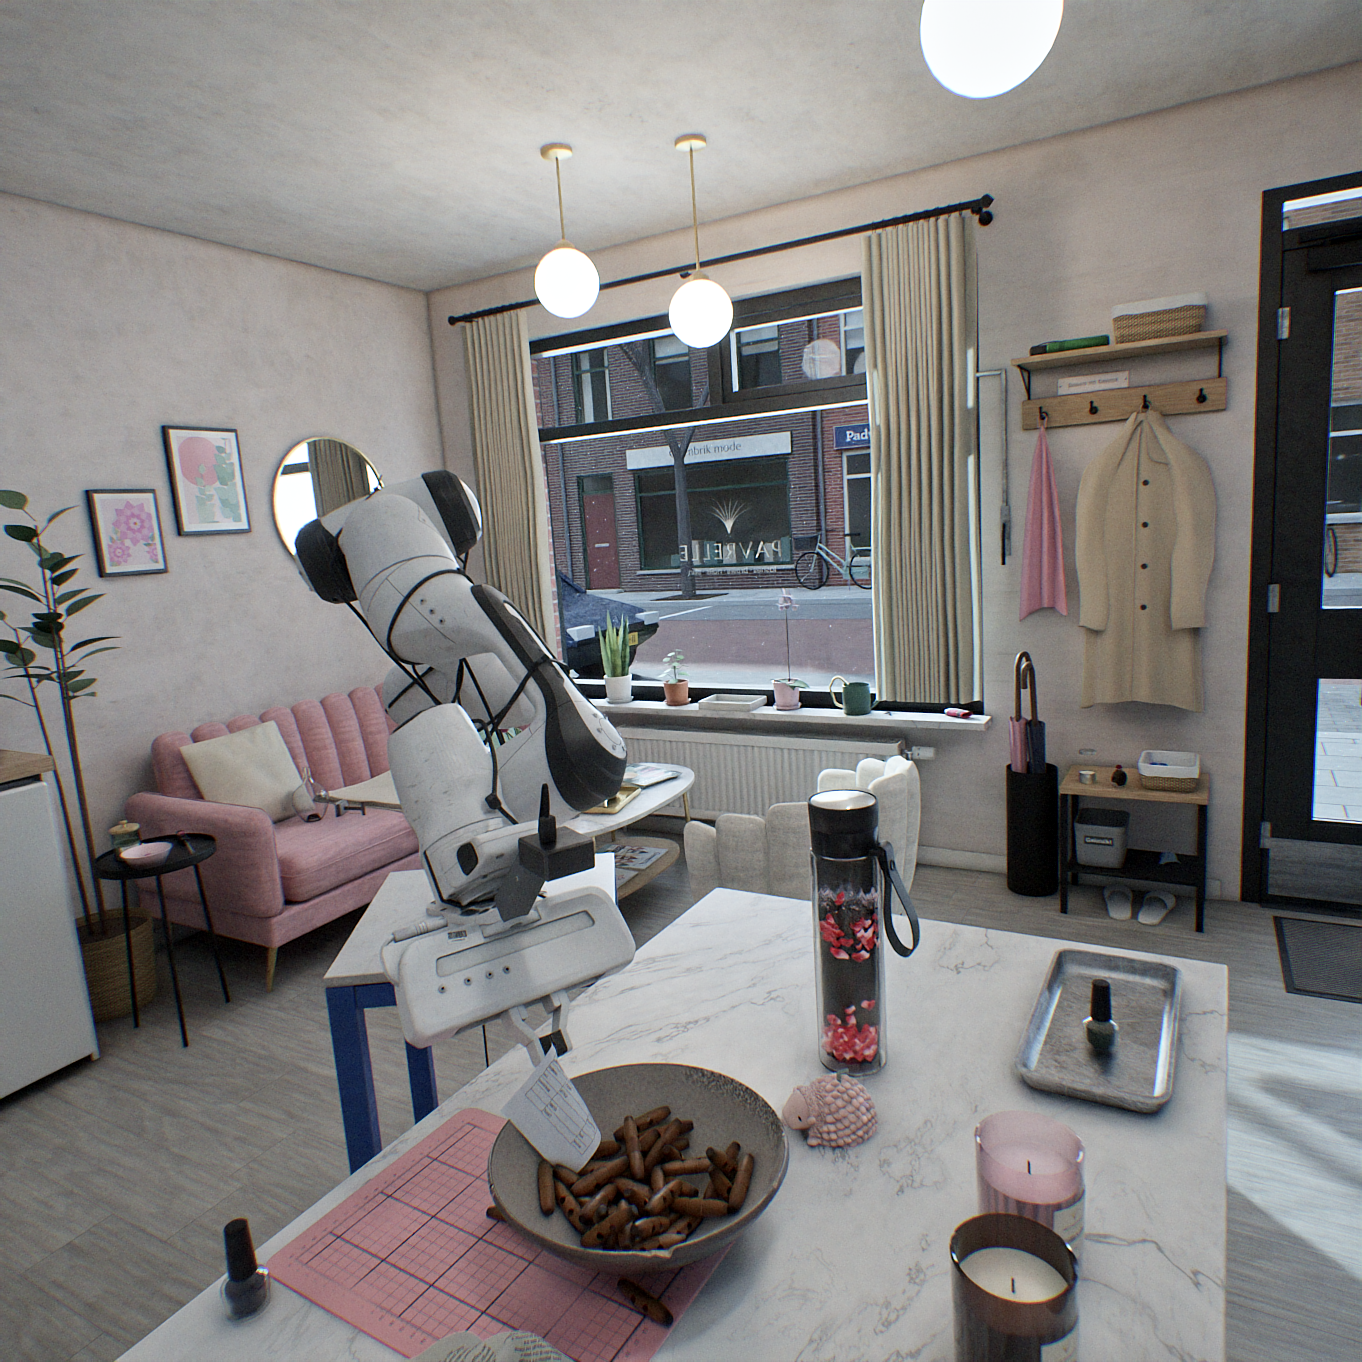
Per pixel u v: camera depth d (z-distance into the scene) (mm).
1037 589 3382
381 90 2504
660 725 4302
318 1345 633
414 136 2804
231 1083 2583
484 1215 740
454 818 793
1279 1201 1901
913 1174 756
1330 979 2715
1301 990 2674
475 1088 915
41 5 2019
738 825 2466
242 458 3762
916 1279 653
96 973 2937
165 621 3505
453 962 745
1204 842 3014
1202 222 2990
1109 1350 589
